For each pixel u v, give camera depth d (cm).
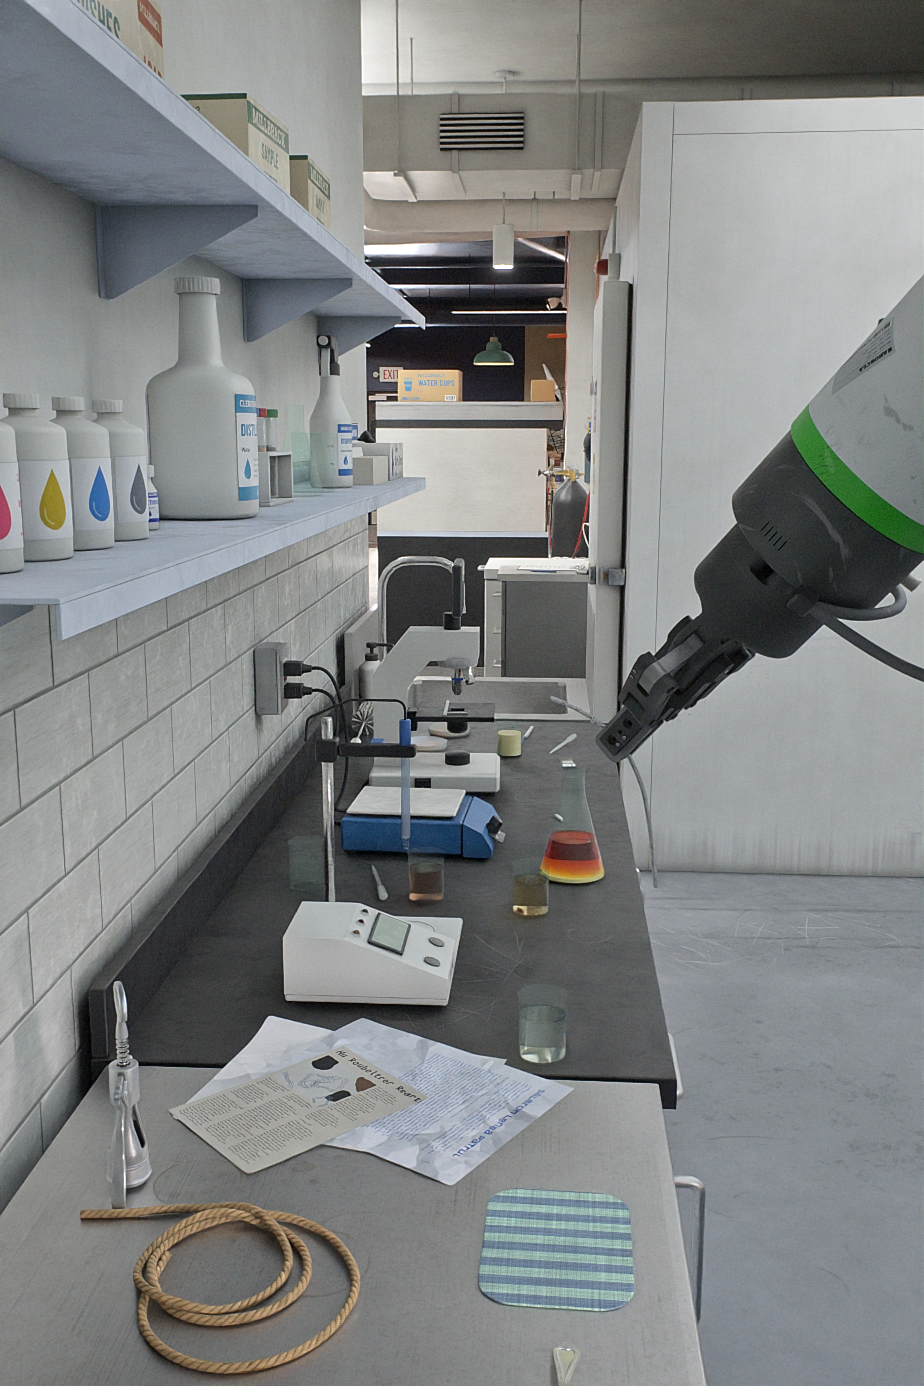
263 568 228.6
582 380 834.7
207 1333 97.5
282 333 241.7
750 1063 330.5
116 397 150.7
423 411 860.2
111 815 151.1
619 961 165.6
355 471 242.9
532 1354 95.2
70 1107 139.8
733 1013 358.9
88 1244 108.1
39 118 104.3
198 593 186.7
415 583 883.5
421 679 355.9
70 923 138.7
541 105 547.6
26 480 95.2
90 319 142.1
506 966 164.0
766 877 468.9
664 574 453.9
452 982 159.2
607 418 465.6
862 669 455.7
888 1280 246.7
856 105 420.1
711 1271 248.9
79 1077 142.3
